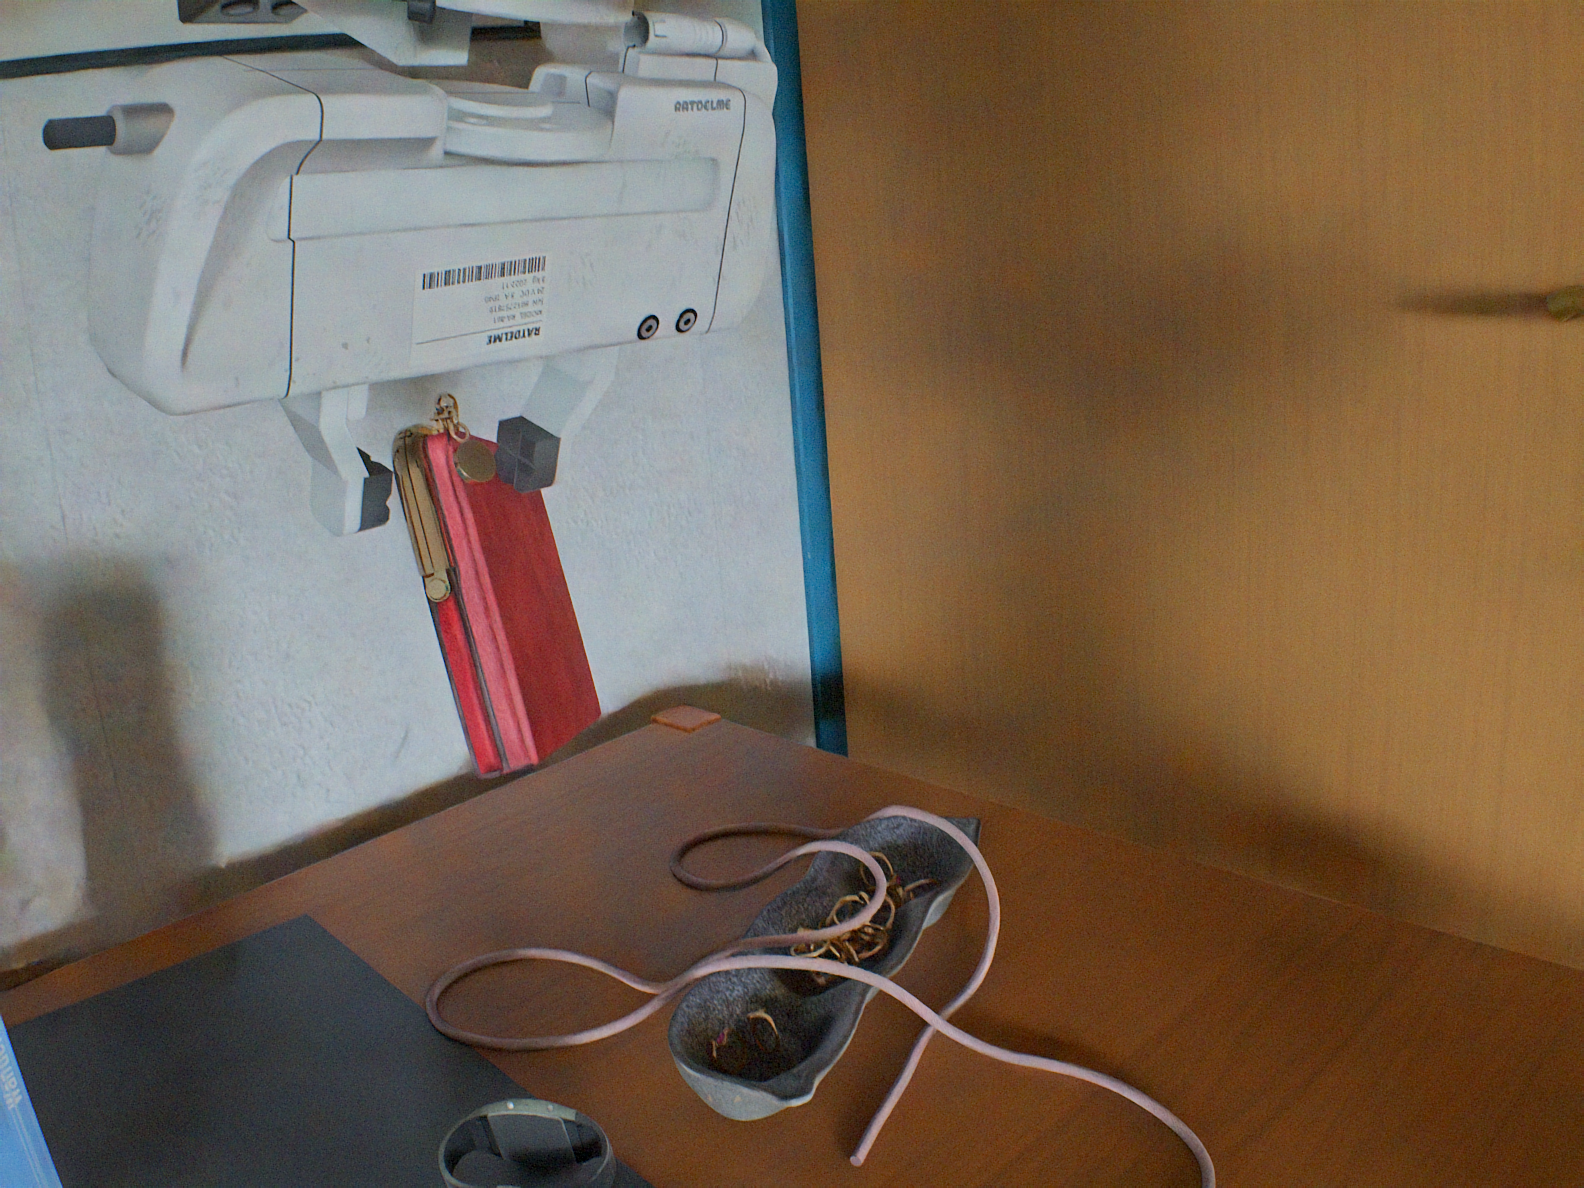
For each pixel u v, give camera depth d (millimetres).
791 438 1265
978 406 1103
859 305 1183
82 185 793
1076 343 1010
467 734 379
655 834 918
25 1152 349
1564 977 669
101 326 310
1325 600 895
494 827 942
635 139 374
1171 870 821
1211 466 943
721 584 1231
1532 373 747
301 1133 631
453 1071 677
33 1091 660
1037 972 731
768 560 1267
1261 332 886
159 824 894
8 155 756
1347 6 777
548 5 319
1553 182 708
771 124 412
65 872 849
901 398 1170
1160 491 982
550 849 907
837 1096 644
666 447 1163
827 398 1245
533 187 360
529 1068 679
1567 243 711
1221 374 918
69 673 836
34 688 820
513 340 375
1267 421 899
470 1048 695
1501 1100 586
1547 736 789
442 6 318
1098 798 1099
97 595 843
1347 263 824
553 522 1093
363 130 301
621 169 379
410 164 326
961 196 1062
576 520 1109
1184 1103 616
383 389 970
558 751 1130
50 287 791
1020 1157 592
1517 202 728
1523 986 667
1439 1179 544
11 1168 353
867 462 1223
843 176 1160
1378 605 864
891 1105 629
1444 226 768
